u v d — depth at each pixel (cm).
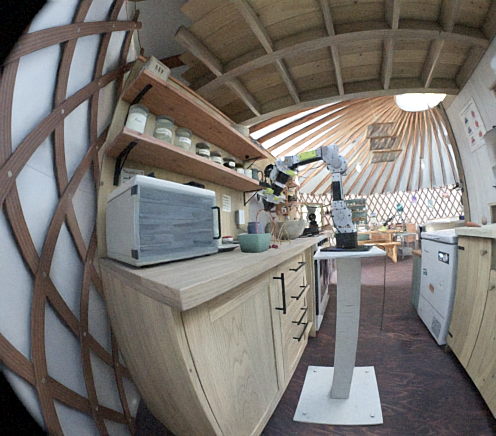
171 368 25.8
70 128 31.6
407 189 644.1
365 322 140.5
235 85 113.4
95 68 33.0
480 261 51.3
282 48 79.7
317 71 112.2
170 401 28.7
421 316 113.5
